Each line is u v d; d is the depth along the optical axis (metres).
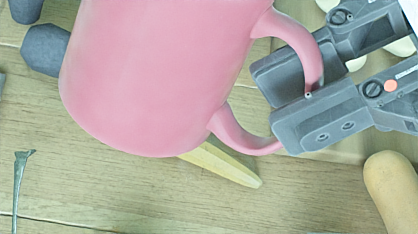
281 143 0.395
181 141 0.420
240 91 0.928
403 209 0.791
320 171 0.871
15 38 0.928
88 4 0.394
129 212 0.801
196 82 0.393
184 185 0.832
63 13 0.966
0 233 0.765
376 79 0.375
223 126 0.425
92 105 0.409
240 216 0.818
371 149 0.879
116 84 0.395
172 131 0.412
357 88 0.383
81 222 0.786
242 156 0.868
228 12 0.368
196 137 0.426
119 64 0.389
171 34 0.372
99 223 0.788
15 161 0.788
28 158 0.824
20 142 0.836
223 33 0.377
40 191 0.801
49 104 0.873
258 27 0.387
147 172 0.836
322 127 0.381
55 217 0.785
